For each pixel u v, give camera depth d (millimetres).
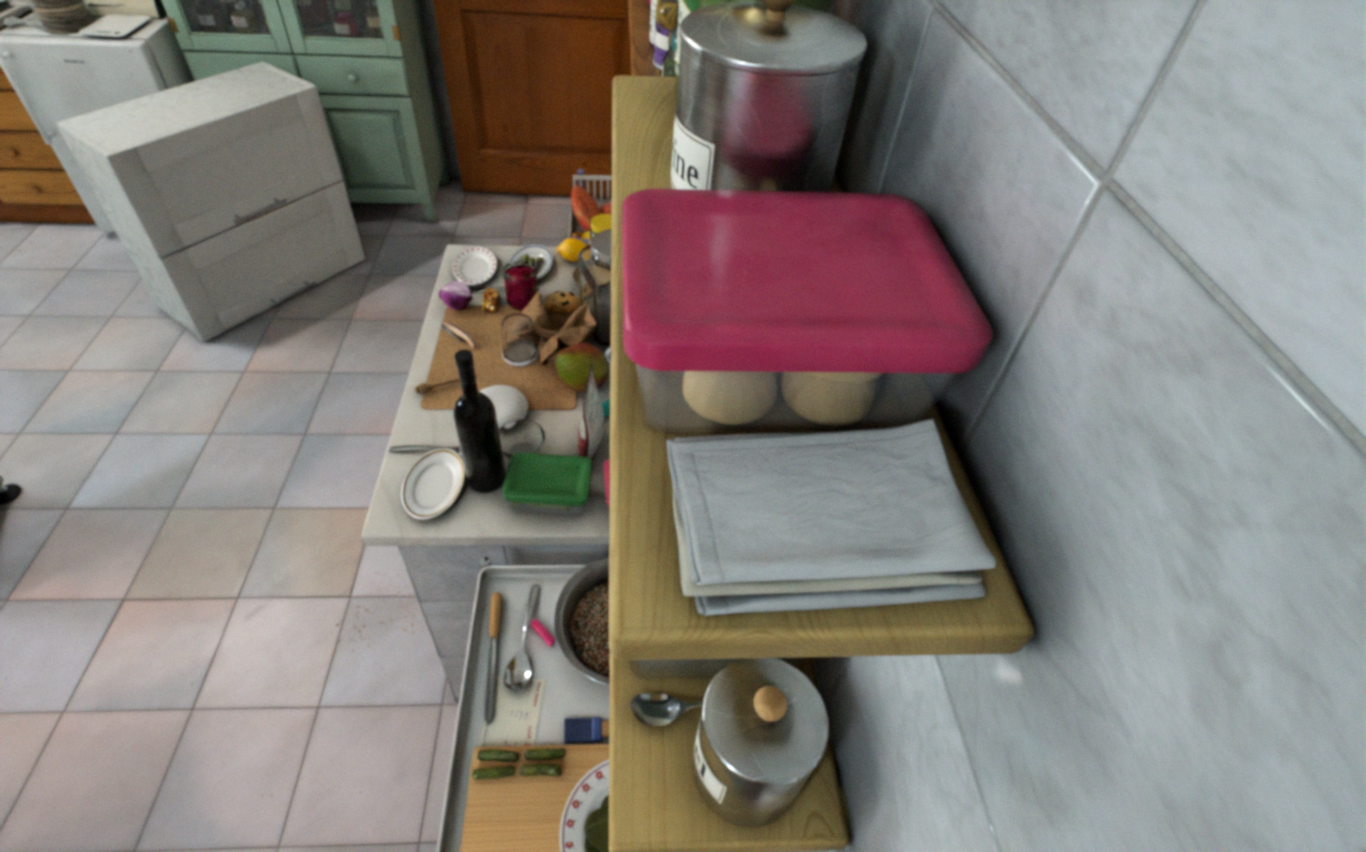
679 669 610
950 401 381
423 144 3225
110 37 2711
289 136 2697
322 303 3002
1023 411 313
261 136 2614
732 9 411
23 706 1818
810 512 302
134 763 1737
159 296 2820
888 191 467
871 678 495
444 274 1866
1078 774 275
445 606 1522
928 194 409
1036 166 305
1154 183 238
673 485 320
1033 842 305
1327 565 180
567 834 972
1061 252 288
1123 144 254
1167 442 232
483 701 1126
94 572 2088
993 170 339
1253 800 200
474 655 1177
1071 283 281
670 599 298
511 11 3074
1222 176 212
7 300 2923
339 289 3073
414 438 1468
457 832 998
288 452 2434
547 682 1151
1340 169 177
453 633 1608
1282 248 193
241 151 2581
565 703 1129
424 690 1892
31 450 2390
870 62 502
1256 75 201
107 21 2760
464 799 1027
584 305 1662
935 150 400
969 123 362
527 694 1136
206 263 2658
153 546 2158
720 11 412
